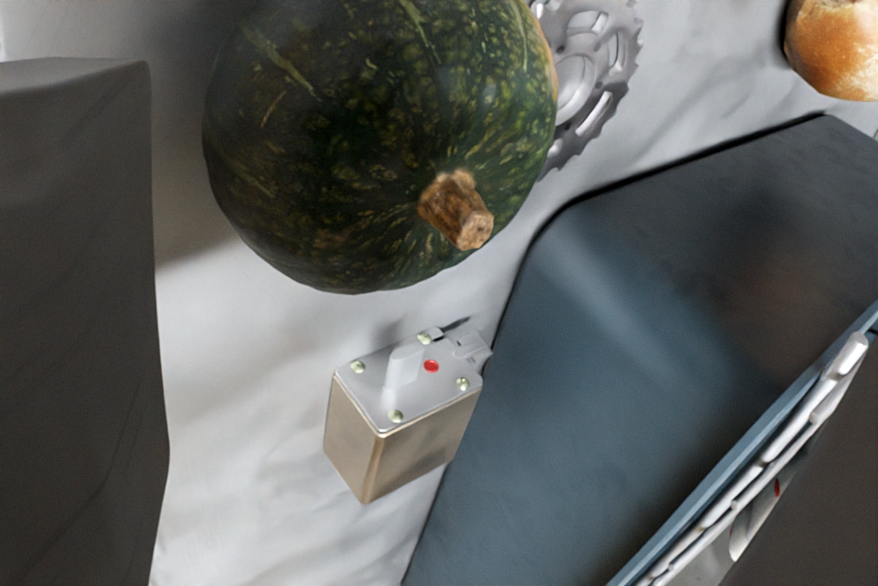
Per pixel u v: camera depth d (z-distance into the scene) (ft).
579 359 0.818
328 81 0.351
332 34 0.350
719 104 0.946
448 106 0.375
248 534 0.939
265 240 0.413
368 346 0.802
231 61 0.370
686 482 0.704
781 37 0.932
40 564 0.193
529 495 0.985
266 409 0.760
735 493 0.744
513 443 0.990
